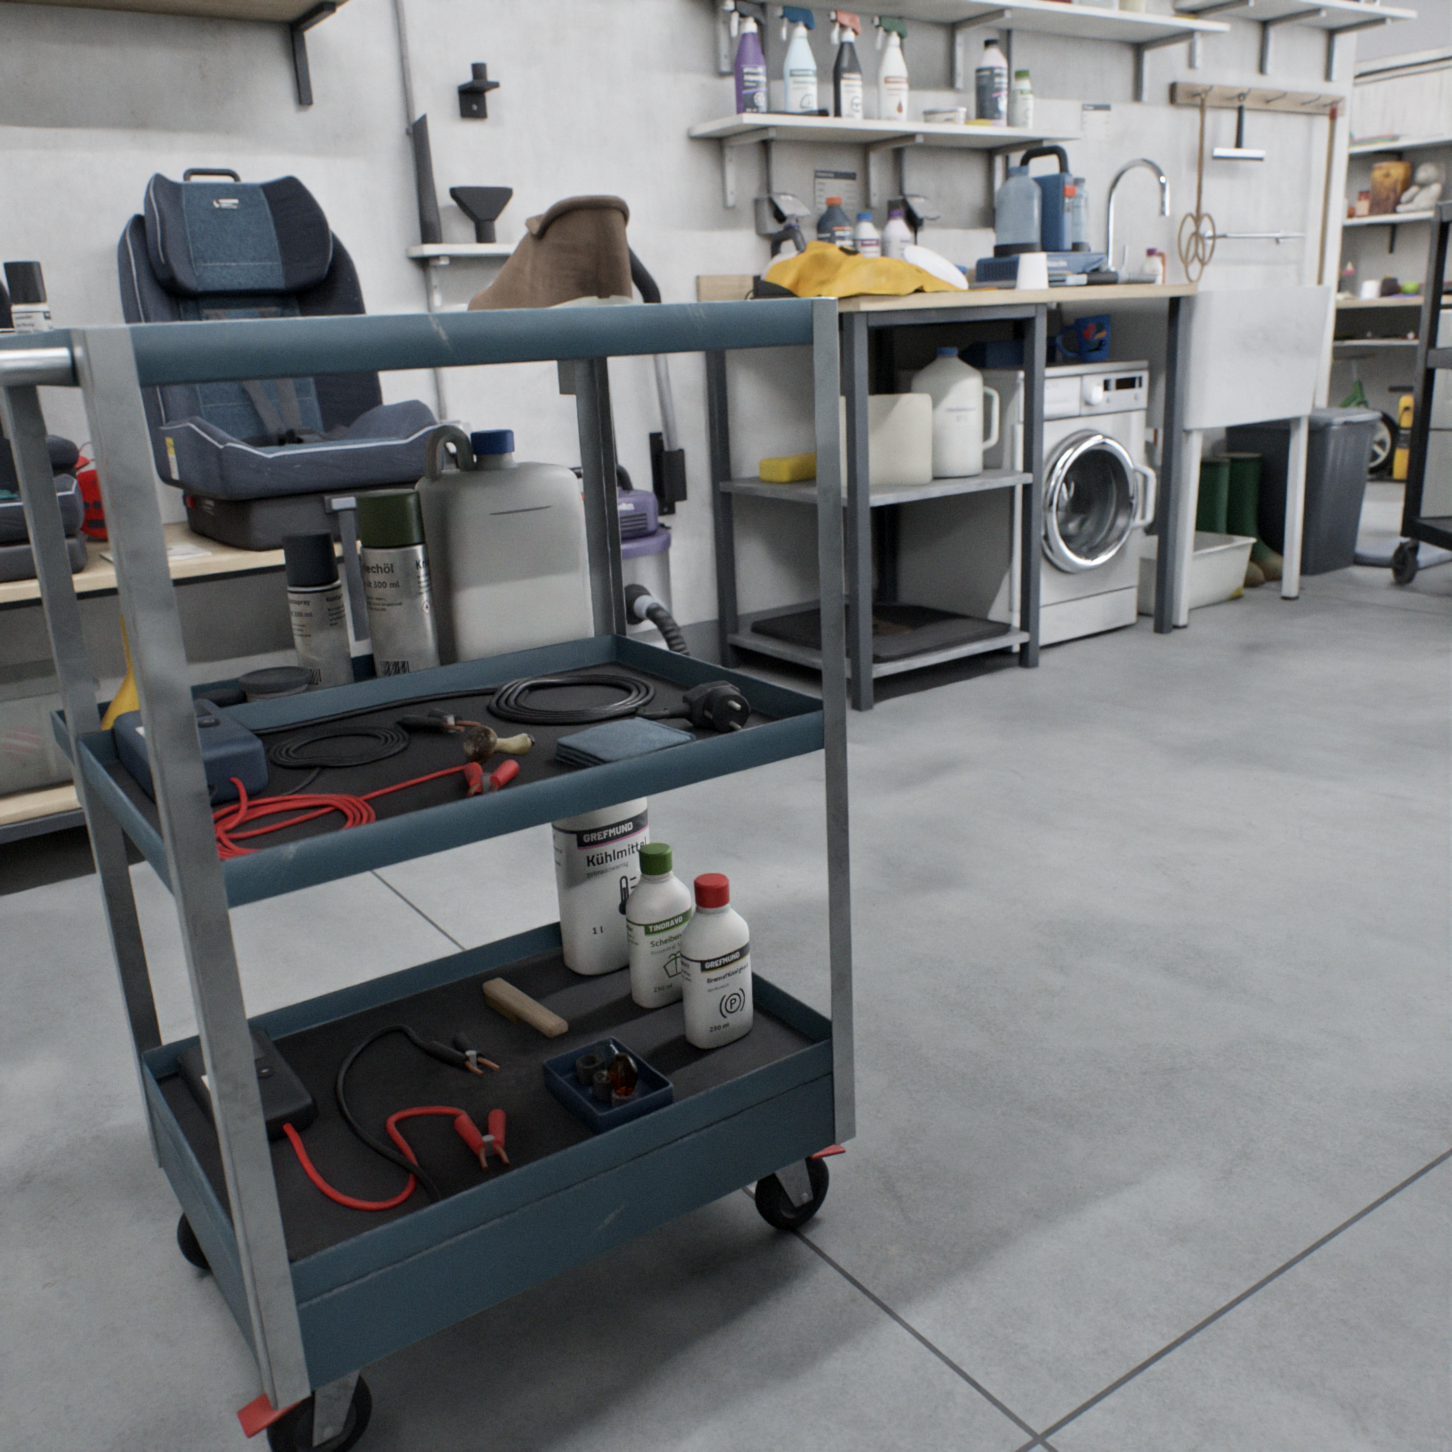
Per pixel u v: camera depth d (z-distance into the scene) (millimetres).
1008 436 3205
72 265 2411
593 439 1374
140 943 1222
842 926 1179
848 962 1193
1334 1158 1358
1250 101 4081
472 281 2838
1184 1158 1369
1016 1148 1399
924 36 3365
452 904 2065
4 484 2246
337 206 2649
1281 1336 1129
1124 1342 1131
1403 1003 1645
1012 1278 1212
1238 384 3444
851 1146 1416
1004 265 3263
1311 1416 1048
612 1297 1213
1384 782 2384
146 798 1070
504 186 2765
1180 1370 1099
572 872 1370
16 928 2055
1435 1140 1378
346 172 2645
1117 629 3590
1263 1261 1218
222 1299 1235
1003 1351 1128
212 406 2443
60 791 2217
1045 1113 1457
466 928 1979
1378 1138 1386
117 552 783
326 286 2497
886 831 2271
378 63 2635
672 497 3147
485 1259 1039
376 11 2612
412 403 2340
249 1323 992
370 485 2235
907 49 3344
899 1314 1175
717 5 3006
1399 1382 1076
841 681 1117
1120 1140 1404
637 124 2975
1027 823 2275
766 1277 1229
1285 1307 1161
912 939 1876
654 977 1321
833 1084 1218
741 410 3294
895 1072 1550
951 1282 1211
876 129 3082
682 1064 1231
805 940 1888
